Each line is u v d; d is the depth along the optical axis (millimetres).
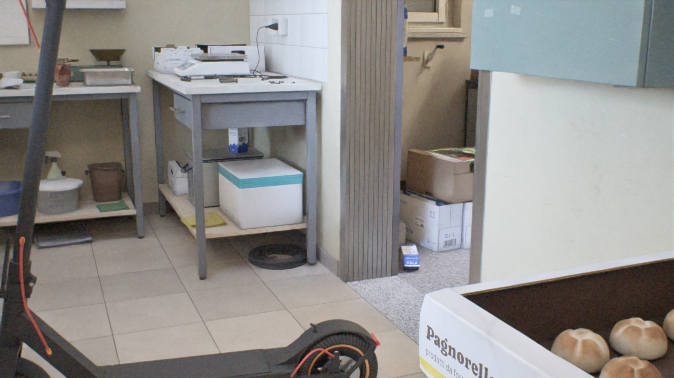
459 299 1046
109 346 2497
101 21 3893
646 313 1281
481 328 946
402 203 3738
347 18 2865
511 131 1914
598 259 1644
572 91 1679
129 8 3933
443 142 4884
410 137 4778
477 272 2118
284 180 3235
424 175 3692
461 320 977
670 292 1295
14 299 1776
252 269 3292
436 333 1043
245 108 3091
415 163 3747
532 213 1859
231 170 3306
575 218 1706
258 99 3071
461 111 4886
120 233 3835
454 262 3394
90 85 3508
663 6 1234
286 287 3064
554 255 1790
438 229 3503
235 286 3073
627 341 1127
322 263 3353
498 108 1961
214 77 3448
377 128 3021
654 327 1134
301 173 3262
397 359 2411
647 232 1500
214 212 3408
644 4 1218
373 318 2747
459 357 993
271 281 3134
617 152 1561
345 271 3110
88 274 3208
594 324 1233
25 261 1773
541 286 1165
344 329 2021
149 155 4147
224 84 3058
